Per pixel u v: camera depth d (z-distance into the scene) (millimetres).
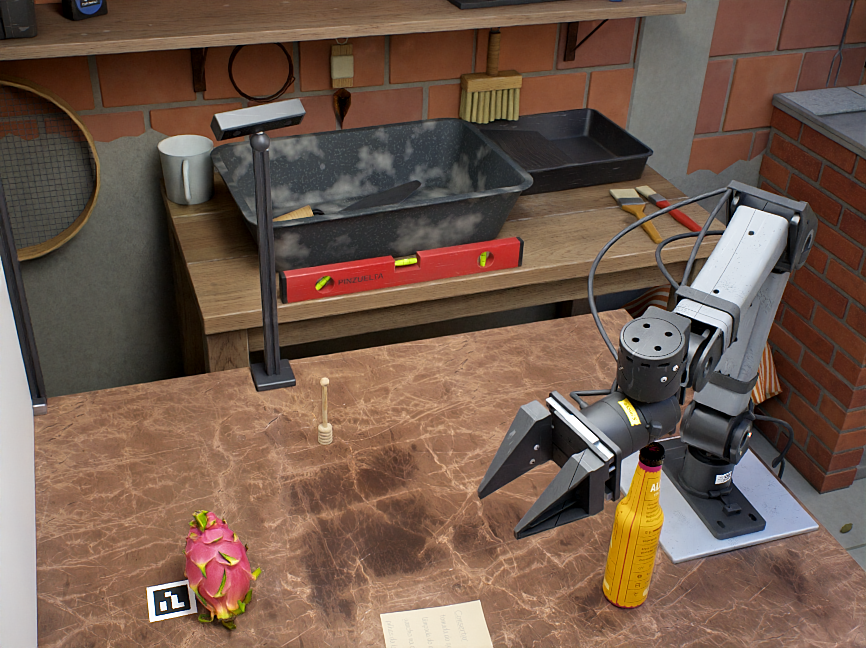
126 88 2029
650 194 2137
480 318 2633
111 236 2171
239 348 1778
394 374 1605
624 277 2016
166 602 1203
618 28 2334
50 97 1918
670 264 2039
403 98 2242
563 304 2652
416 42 2183
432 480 1400
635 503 1146
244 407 1520
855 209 2378
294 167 2030
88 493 1353
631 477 1408
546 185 2135
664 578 1265
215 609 1166
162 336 2342
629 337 962
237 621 1183
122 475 1385
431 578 1250
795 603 1240
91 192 2074
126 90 2031
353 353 1649
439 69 2234
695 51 2430
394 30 1882
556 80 2346
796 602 1241
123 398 1527
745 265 1110
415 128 2105
